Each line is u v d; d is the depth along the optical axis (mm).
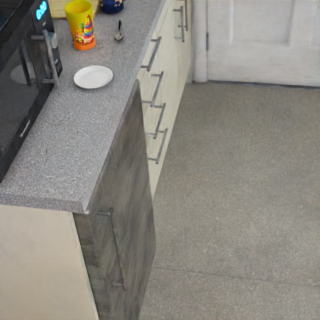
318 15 2765
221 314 2090
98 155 1389
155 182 2336
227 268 2235
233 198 2500
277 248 2292
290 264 2233
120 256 1510
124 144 1614
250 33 2900
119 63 1672
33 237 1413
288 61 2957
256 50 2947
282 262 2241
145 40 1757
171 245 2332
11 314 1708
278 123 2847
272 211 2434
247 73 3054
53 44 1491
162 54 2240
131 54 1704
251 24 2864
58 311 1643
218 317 2082
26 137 1453
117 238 1458
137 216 1868
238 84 3097
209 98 3024
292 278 2186
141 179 1878
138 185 1841
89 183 1325
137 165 1801
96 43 1759
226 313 2092
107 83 1603
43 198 1300
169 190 2555
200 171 2632
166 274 2230
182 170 2643
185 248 2317
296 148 2709
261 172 2606
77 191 1305
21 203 1328
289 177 2573
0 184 1335
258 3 2780
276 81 3055
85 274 1495
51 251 1440
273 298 2127
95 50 1730
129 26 1821
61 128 1471
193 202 2496
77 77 1619
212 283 2189
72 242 1397
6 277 1567
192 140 2790
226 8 2815
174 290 2175
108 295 1594
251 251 2288
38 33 1445
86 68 1644
